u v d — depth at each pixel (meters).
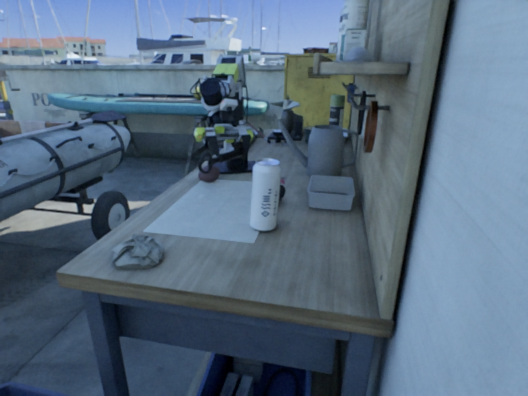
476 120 0.307
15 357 1.609
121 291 0.648
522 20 0.243
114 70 4.687
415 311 0.449
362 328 0.558
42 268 2.307
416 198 0.491
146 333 0.776
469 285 0.293
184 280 0.642
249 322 0.634
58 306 1.946
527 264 0.213
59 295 2.039
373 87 0.924
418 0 0.457
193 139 3.927
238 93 1.187
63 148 2.142
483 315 0.264
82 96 4.439
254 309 0.593
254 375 1.191
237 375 1.121
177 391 1.442
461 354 0.297
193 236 0.804
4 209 1.759
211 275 0.657
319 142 1.161
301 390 1.177
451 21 0.400
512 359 0.220
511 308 0.226
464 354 0.292
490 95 0.283
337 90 2.472
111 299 0.692
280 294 0.603
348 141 1.781
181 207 0.965
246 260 0.707
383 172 0.633
